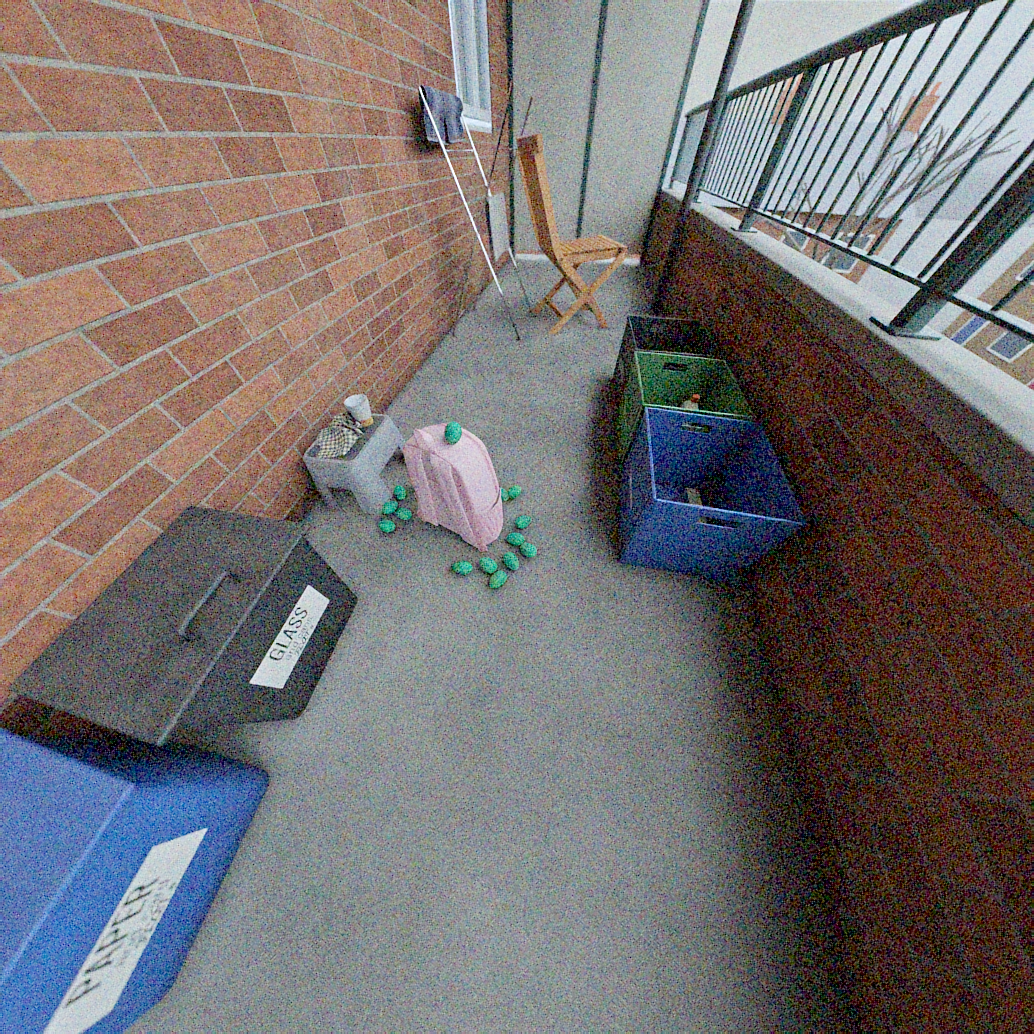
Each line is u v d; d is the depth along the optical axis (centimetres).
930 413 46.9
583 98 233.9
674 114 231.9
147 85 49.9
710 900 51.5
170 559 56.7
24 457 44.8
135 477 59.3
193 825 46.0
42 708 49.8
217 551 57.8
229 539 59.5
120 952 37.1
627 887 53.0
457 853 56.2
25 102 38.5
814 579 66.1
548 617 85.1
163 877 41.9
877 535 53.6
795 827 57.0
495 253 165.0
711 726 68.3
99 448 53.4
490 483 83.4
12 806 34.1
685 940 48.7
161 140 53.3
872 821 46.3
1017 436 36.9
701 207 180.0
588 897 52.3
